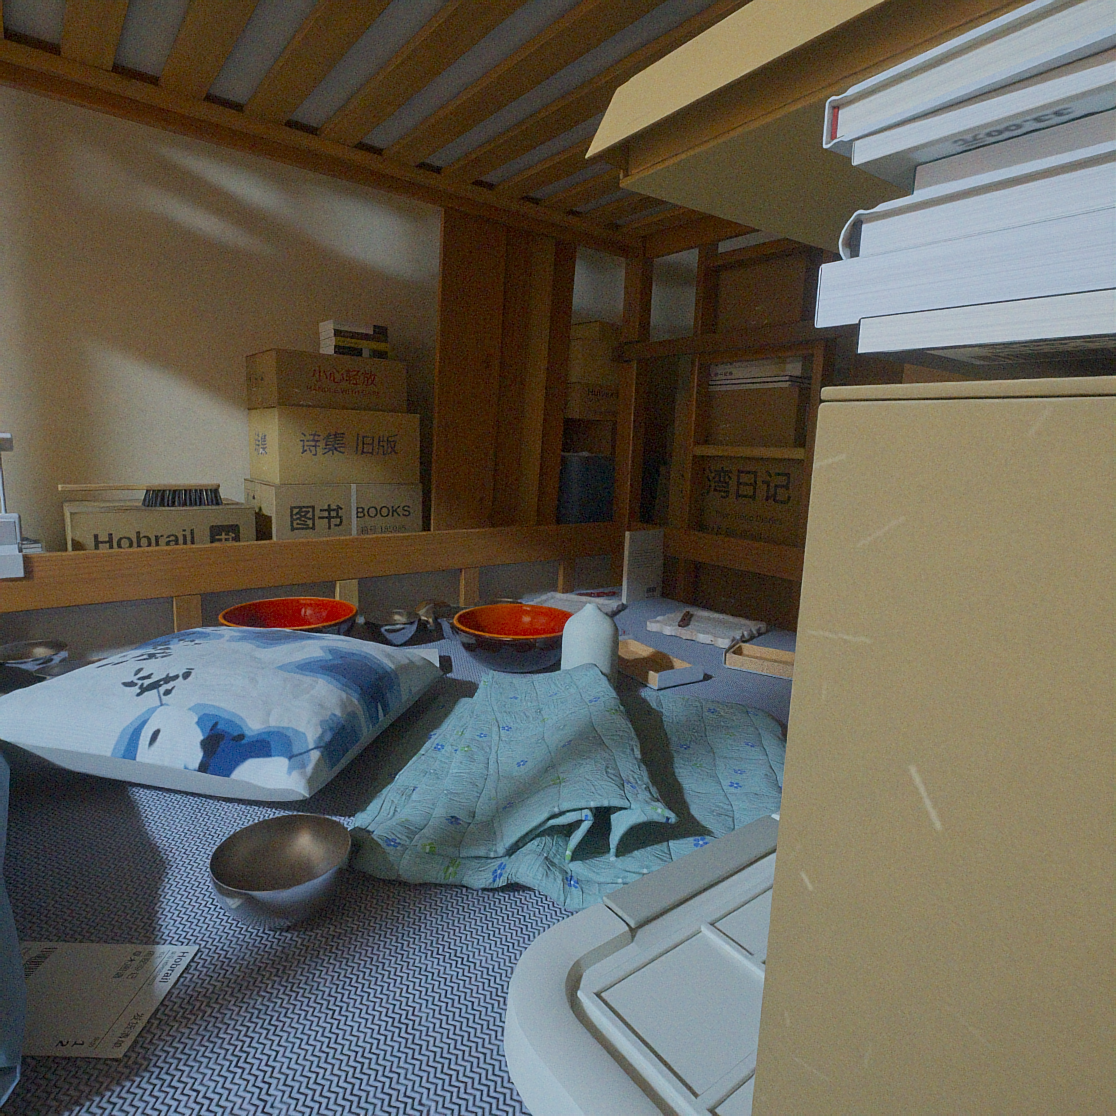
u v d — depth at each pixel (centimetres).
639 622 169.4
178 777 74.6
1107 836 14.2
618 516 217.2
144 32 109.9
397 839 67.7
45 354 147.8
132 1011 50.5
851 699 18.5
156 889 64.2
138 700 78.7
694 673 125.5
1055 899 15.0
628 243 198.3
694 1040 28.9
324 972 55.1
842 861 19.1
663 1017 30.0
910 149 23.1
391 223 191.0
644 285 204.2
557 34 103.3
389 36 108.6
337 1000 52.4
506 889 66.2
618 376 215.3
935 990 17.3
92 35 107.9
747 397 194.0
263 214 170.4
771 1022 21.6
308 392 158.7
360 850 65.1
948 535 16.1
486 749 88.4
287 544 151.5
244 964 55.6
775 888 21.0
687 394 211.6
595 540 209.7
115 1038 48.2
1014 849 15.6
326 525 163.7
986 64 20.8
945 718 16.6
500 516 197.9
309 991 53.2
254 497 168.4
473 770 82.1
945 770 16.7
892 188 36.8
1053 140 21.1
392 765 87.6
